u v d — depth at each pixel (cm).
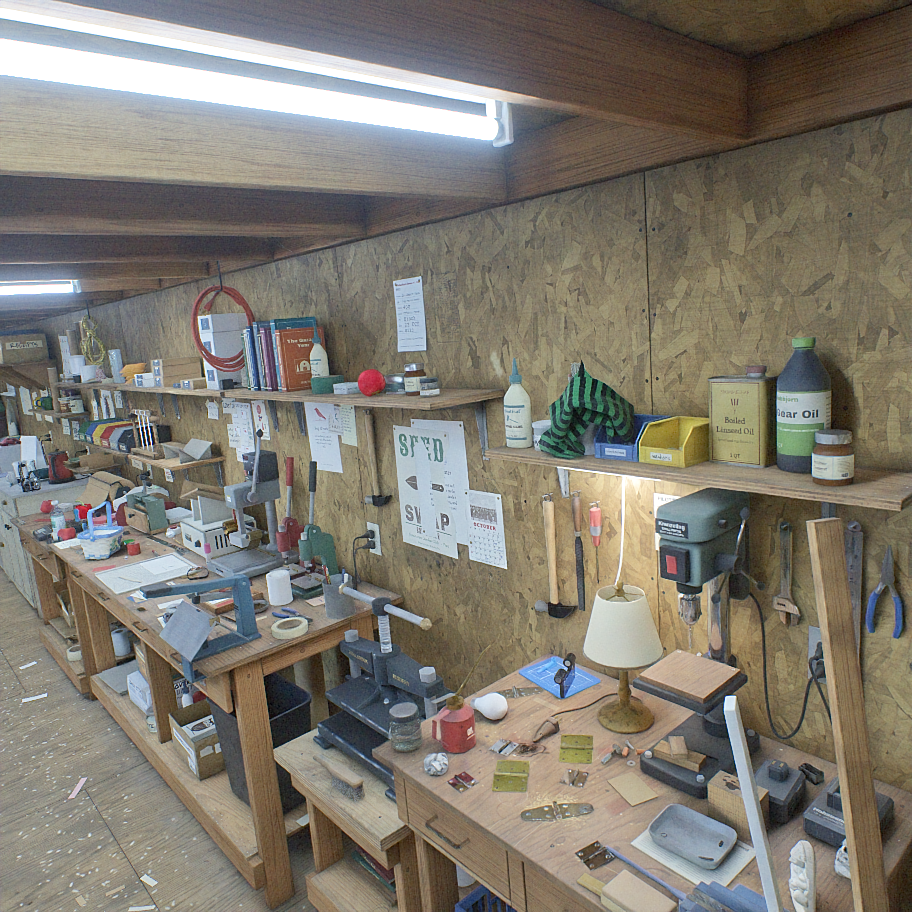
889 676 130.1
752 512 144.6
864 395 124.8
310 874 221.7
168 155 120.2
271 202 197.5
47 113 108.0
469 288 194.8
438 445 217.2
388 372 230.0
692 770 137.8
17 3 55.6
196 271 306.1
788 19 109.3
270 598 247.8
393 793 186.6
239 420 322.2
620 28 101.6
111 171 114.6
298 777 203.0
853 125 118.4
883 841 119.5
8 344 537.9
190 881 243.8
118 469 480.8
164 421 397.9
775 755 144.5
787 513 139.1
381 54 75.7
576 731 158.7
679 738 143.4
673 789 137.0
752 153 131.6
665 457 139.4
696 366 148.1
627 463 144.5
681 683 136.0
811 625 139.5
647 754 142.7
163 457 350.1
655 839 122.2
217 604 251.4
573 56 95.6
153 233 177.8
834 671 92.0
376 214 213.6
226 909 230.5
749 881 113.8
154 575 287.6
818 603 93.5
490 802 137.8
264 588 264.9
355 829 181.3
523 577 199.5
